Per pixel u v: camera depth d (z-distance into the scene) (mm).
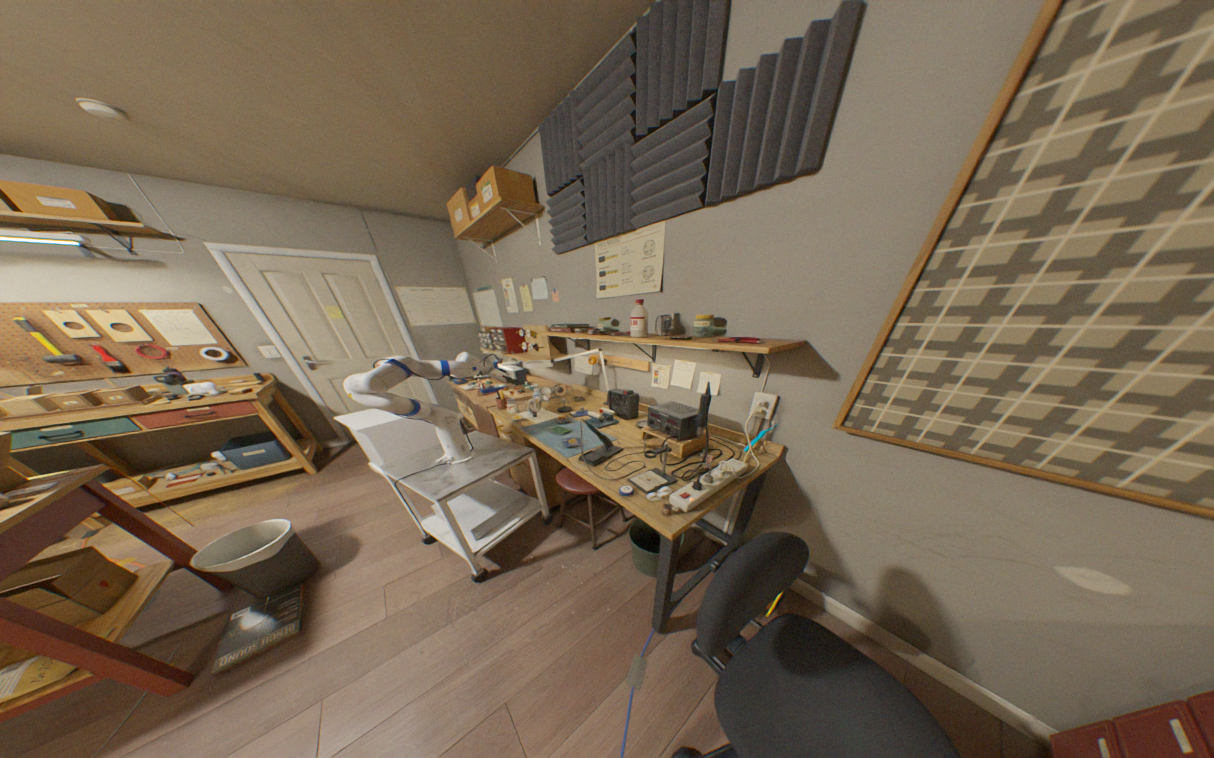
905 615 896
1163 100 364
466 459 1218
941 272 550
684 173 859
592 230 1242
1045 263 467
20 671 750
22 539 740
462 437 1191
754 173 743
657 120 871
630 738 784
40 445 1436
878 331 693
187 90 1029
